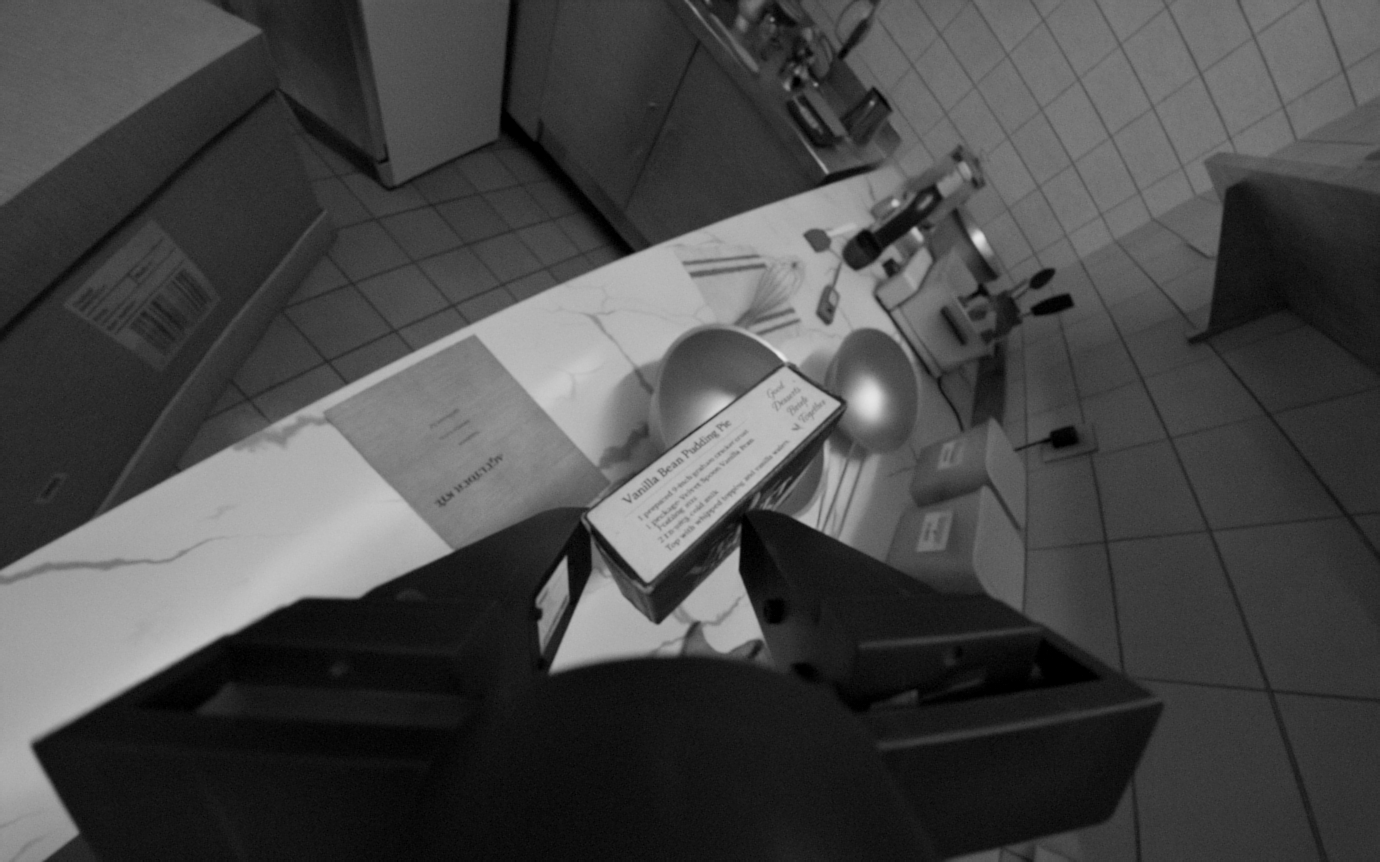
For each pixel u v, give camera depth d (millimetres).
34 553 142
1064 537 489
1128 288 802
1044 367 827
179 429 671
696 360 371
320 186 988
